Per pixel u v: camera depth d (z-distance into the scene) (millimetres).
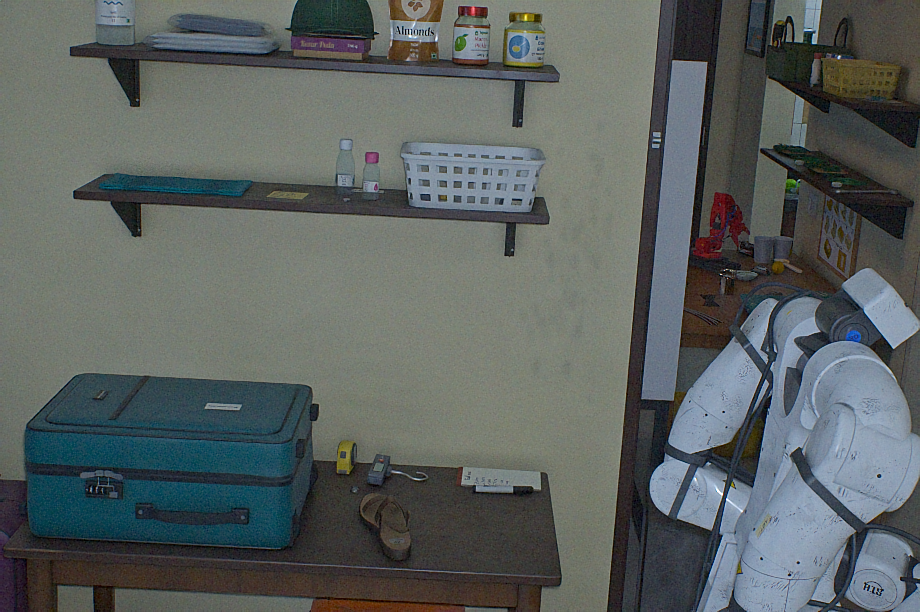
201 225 2893
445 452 3025
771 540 1448
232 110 2827
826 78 4501
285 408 2626
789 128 6356
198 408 2590
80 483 2490
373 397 2992
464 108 2821
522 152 2826
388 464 2951
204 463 2475
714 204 5154
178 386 2721
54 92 2821
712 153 6991
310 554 2518
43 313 2949
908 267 4146
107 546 2506
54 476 2487
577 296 2926
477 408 2996
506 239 2892
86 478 2487
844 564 1803
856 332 1589
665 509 1902
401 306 2936
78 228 2898
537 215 2649
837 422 1413
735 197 6867
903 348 4152
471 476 2938
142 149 2851
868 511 1417
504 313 2938
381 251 2904
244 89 2815
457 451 3024
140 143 2848
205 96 2820
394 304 2935
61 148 2852
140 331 2957
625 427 3006
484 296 2928
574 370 2971
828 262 5013
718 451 5188
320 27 2586
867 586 1801
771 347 1799
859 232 4669
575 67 2796
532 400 2990
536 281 2918
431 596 2541
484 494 2853
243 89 2815
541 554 2573
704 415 1881
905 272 4171
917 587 1788
